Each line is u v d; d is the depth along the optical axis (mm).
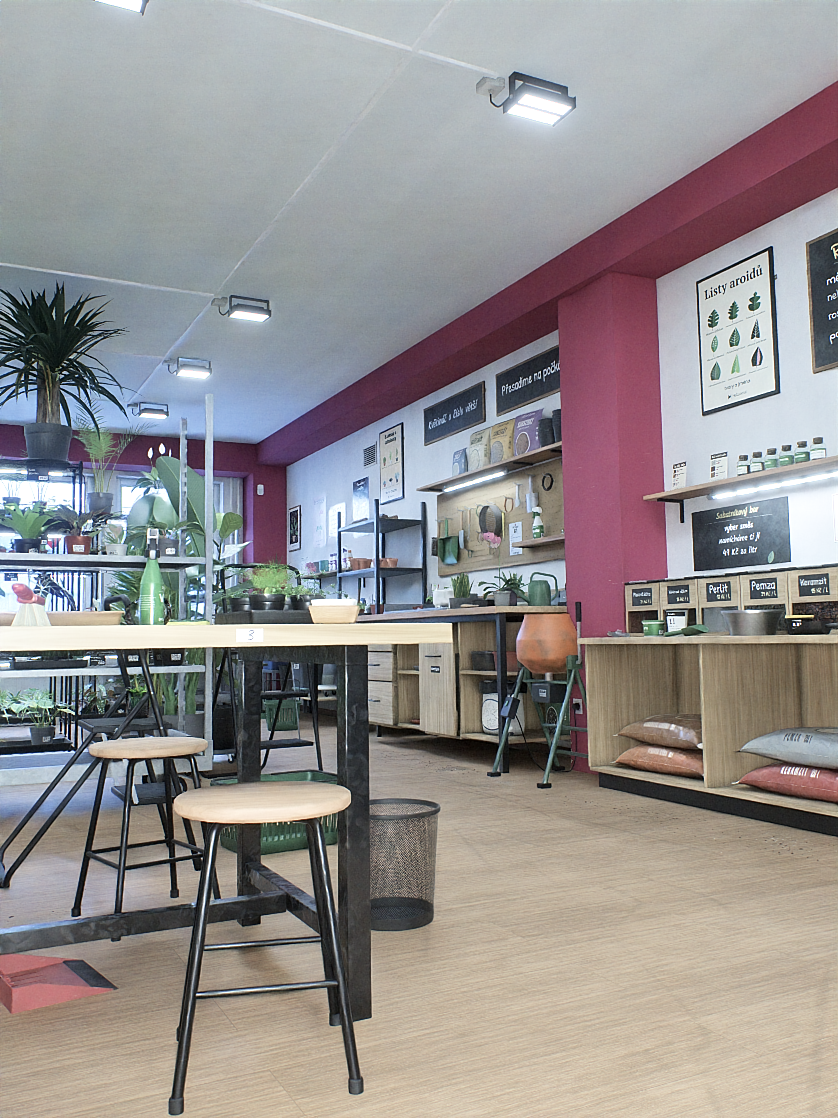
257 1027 1827
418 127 4053
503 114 3962
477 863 3125
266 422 9480
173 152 4227
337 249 5306
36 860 3270
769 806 3725
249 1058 1692
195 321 6412
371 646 6780
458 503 7058
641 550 4990
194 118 3955
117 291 5886
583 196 4713
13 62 3556
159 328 6592
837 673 4070
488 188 4613
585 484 5224
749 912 2528
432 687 5938
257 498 10460
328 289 5909
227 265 5507
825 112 3801
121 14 3294
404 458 7957
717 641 3872
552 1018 1848
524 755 5951
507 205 4798
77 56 3525
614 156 4324
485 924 2460
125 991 2027
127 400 8534
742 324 4613
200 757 4388
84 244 5186
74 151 4205
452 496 7143
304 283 5804
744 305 4605
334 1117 1478
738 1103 1502
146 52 3508
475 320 6251
